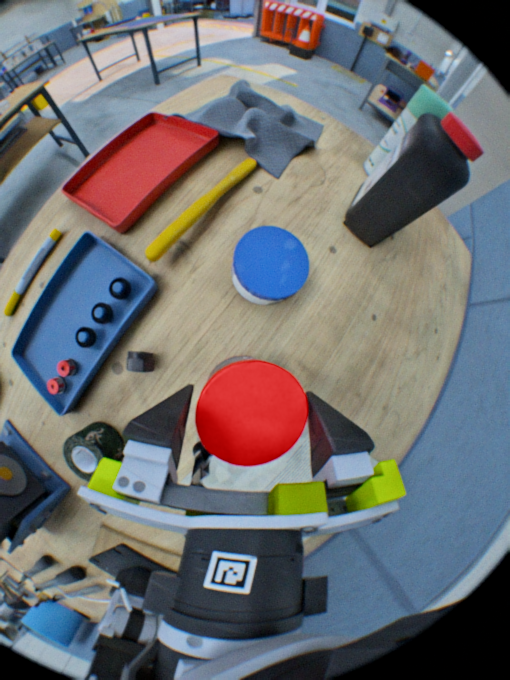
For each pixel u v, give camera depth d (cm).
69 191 25.1
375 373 22.0
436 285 22.2
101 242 22.6
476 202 19.9
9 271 25.5
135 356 20.8
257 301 22.0
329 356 22.5
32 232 25.8
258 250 19.3
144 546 20.5
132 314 22.0
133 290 23.8
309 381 22.4
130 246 24.6
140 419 10.9
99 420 23.1
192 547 5.6
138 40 164.4
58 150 132.4
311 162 24.6
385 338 22.3
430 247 22.7
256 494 8.7
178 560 19.9
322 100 126.3
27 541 21.4
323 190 24.2
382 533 13.3
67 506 22.2
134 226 24.8
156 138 25.7
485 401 11.0
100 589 18.1
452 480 9.8
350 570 11.6
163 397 23.1
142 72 141.3
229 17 171.3
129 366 20.8
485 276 17.2
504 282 11.9
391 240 23.2
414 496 13.7
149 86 135.9
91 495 7.4
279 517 5.8
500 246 12.8
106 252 24.4
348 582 9.8
